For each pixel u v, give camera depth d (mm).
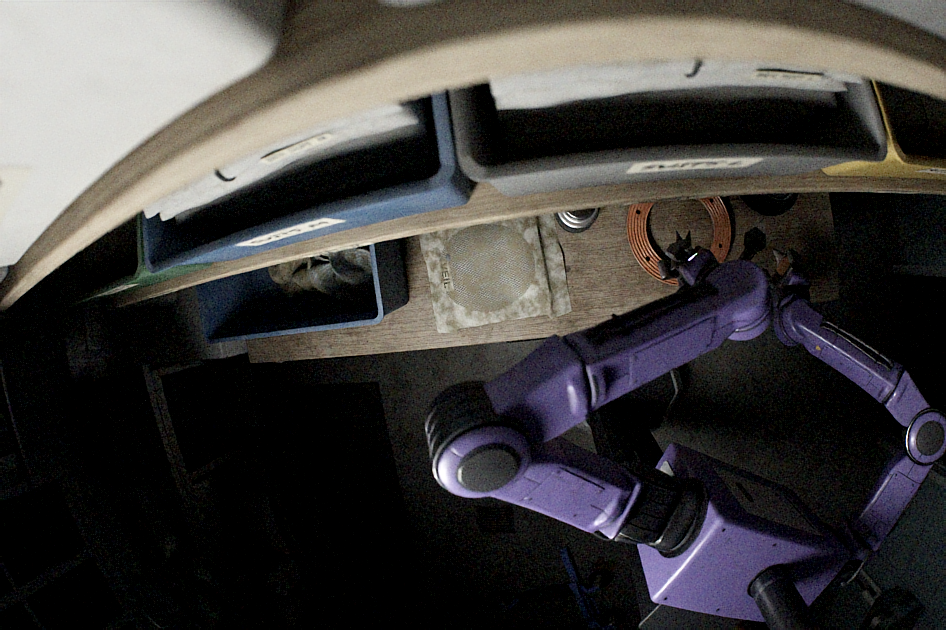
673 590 381
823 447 1460
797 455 1501
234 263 504
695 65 207
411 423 1902
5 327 831
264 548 1879
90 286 526
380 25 96
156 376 1232
